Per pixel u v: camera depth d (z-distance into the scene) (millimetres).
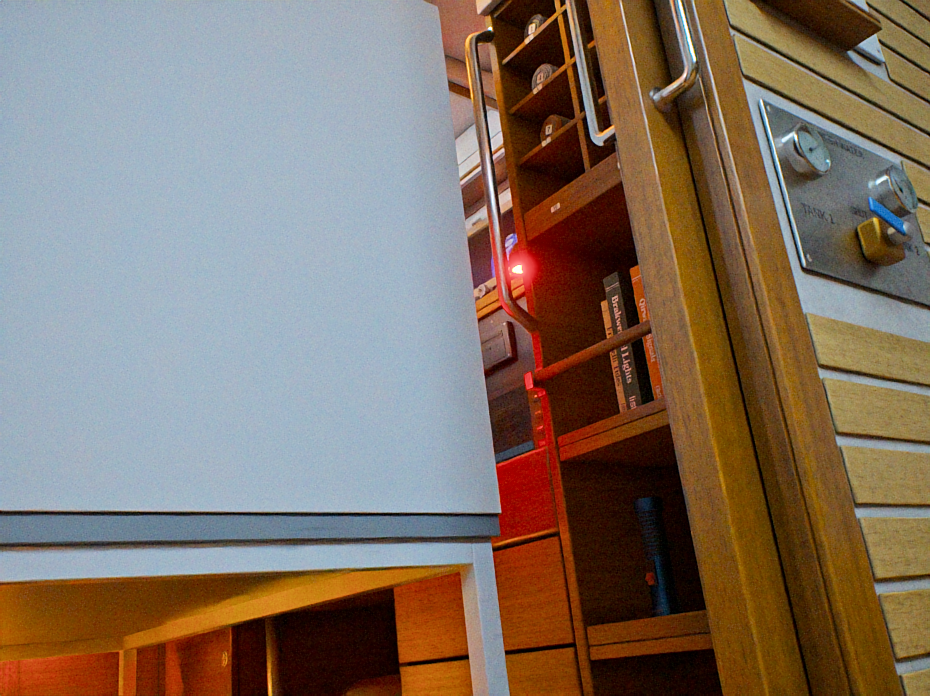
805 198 806
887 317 839
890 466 737
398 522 1104
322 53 1290
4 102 972
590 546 1279
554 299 1415
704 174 757
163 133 1082
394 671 2380
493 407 2119
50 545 866
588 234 1421
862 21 958
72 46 1046
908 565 701
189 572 937
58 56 1031
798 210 789
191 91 1128
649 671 1266
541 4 1551
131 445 929
